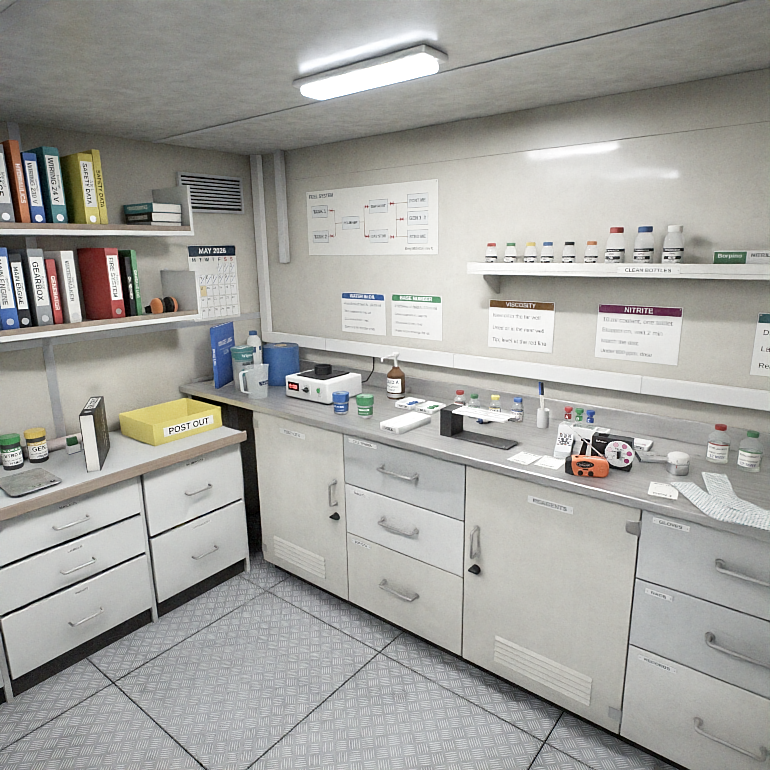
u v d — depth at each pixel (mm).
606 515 1676
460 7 1230
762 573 1447
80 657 2266
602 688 1795
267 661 2251
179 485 2473
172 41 1405
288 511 2636
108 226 2301
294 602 2623
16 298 2105
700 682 1598
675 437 2043
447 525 2060
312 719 1971
